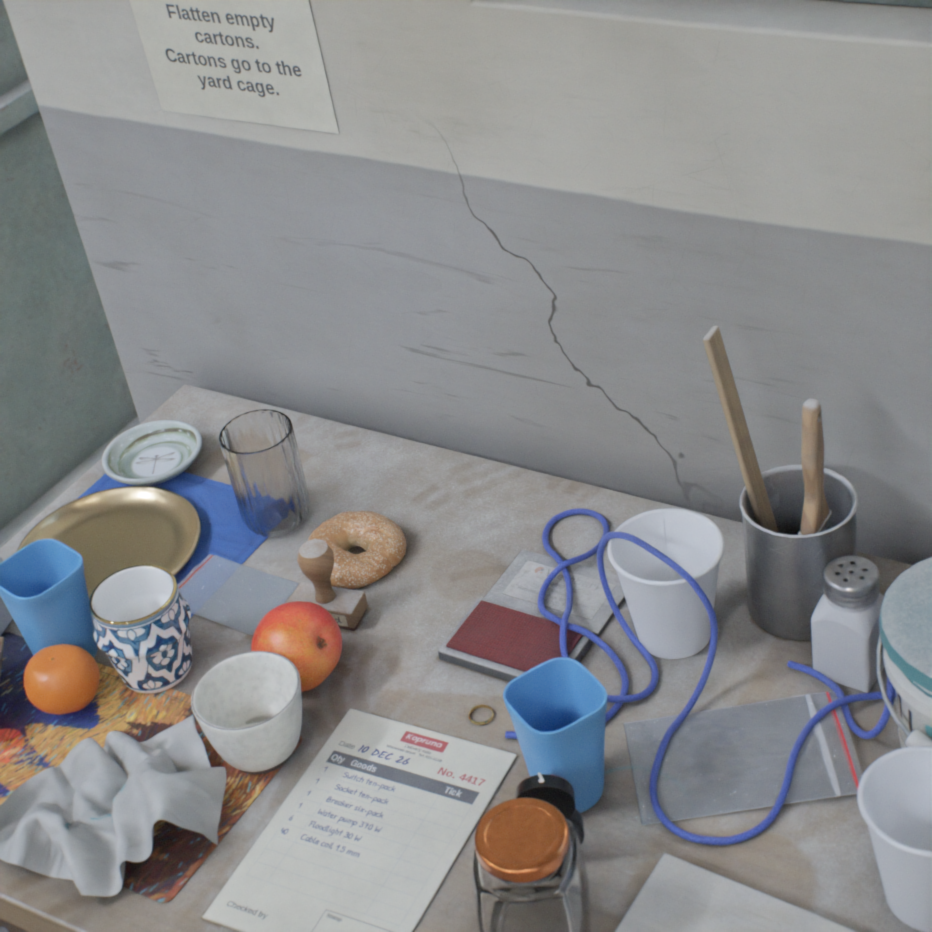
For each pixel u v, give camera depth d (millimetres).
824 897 1180
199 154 1618
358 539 1529
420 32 1400
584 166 1391
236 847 1288
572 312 1489
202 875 1271
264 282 1675
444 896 1224
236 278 1693
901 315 1318
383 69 1442
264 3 1467
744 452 1334
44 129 2891
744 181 1321
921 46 1187
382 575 1499
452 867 1243
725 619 1405
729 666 1362
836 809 1237
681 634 1354
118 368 3164
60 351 3033
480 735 1341
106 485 1672
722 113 1296
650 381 1488
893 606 1222
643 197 1378
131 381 1883
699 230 1369
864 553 1444
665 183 1359
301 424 1709
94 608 1403
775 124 1278
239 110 1556
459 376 1609
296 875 1255
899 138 1234
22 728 1420
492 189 1455
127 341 1845
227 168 1609
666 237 1389
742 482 1501
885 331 1334
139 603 1452
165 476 1632
